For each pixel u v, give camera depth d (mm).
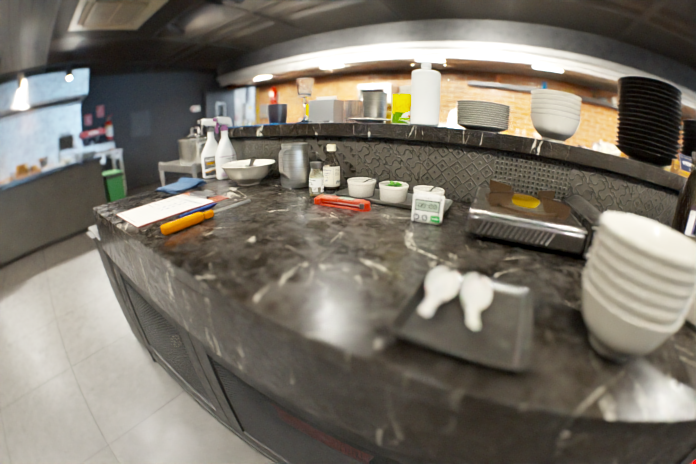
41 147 2816
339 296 365
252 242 520
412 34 3138
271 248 498
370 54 3553
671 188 470
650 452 119
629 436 136
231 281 387
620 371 194
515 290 353
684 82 1461
